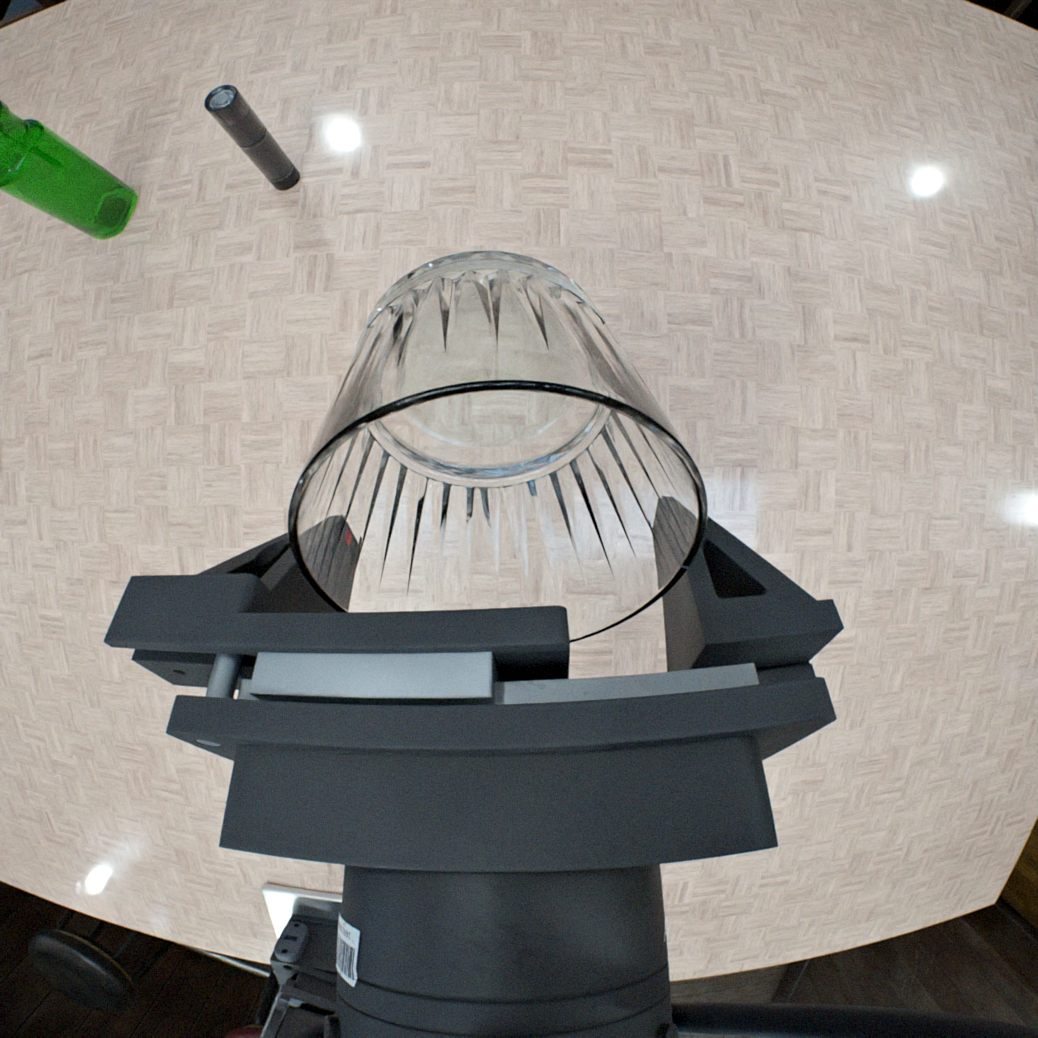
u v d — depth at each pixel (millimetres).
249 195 355
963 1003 618
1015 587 377
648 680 79
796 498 373
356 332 366
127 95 342
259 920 427
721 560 117
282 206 356
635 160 348
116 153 349
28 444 379
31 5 607
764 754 85
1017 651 383
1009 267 345
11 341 369
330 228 358
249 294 364
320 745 68
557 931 55
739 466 371
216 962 1189
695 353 364
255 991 1134
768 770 397
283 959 346
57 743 410
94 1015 821
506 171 351
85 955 712
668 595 130
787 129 340
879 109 333
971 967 643
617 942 56
